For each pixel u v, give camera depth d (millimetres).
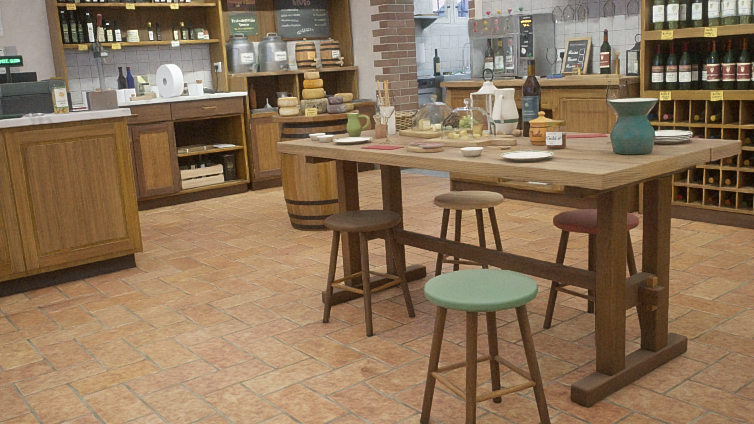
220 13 6410
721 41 4432
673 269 3532
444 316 2078
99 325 3220
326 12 7427
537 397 2026
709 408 2160
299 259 4129
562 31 5351
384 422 2202
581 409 2206
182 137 6631
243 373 2620
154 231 5103
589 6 5133
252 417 2283
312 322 3104
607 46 4870
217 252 4401
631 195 4751
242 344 2899
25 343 3049
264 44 6761
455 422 2176
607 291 2235
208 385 2536
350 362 2662
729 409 2146
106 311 3408
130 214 4038
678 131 2482
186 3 6259
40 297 3693
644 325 2452
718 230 4204
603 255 2223
